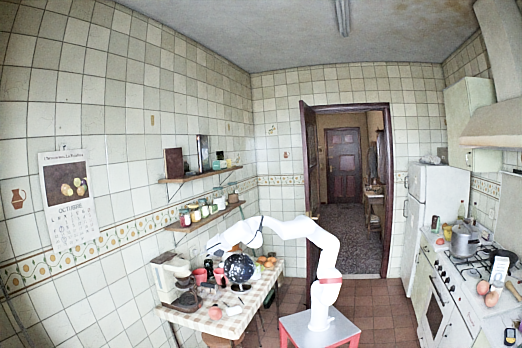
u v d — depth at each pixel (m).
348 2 1.251
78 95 0.886
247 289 1.512
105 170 1.074
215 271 1.656
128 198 1.219
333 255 1.168
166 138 1.536
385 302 2.180
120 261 1.119
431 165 1.924
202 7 1.284
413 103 2.335
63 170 0.826
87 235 0.929
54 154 0.779
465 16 1.029
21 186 0.625
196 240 1.820
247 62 2.491
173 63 1.563
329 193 6.933
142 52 1.265
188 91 1.754
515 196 0.990
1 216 0.523
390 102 2.430
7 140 0.555
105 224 1.054
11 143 0.575
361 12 1.364
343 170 6.721
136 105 1.268
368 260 3.254
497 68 0.846
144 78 1.311
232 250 1.913
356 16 1.434
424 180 1.920
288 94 2.812
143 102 1.322
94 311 0.887
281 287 2.848
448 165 1.784
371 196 3.870
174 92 1.598
